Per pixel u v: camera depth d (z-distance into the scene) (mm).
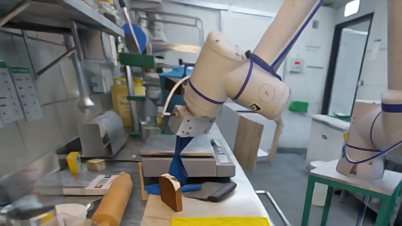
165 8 3898
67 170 973
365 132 1005
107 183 838
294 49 4542
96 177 861
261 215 766
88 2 1207
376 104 978
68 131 1146
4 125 758
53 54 1059
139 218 700
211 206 793
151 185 879
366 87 3787
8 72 783
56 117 1051
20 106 828
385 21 3372
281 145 5279
